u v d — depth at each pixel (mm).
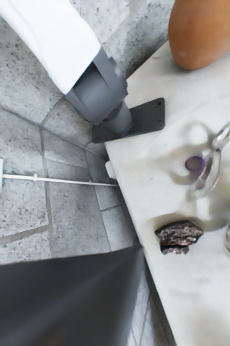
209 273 148
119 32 252
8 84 268
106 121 202
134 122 235
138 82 257
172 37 166
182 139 190
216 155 136
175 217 178
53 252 254
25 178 267
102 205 498
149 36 275
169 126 205
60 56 101
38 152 341
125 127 227
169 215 183
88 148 614
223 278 140
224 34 138
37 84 287
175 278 166
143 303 431
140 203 212
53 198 313
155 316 458
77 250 303
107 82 124
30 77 270
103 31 242
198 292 151
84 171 500
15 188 247
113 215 538
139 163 225
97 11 216
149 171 212
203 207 161
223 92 169
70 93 123
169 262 173
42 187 301
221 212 150
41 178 300
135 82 262
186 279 159
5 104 303
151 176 208
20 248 210
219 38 142
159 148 208
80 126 458
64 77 113
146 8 233
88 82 128
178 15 148
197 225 162
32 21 83
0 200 217
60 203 325
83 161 530
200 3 128
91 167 570
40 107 339
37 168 314
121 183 242
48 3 79
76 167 467
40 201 280
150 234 194
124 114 201
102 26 235
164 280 173
